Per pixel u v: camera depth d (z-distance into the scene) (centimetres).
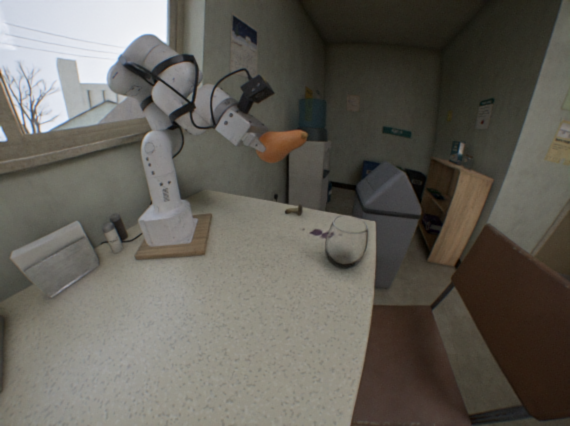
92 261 29.4
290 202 177.0
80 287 23.9
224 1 51.6
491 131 82.3
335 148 289.5
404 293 107.5
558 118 40.5
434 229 155.7
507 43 51.9
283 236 48.2
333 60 221.4
